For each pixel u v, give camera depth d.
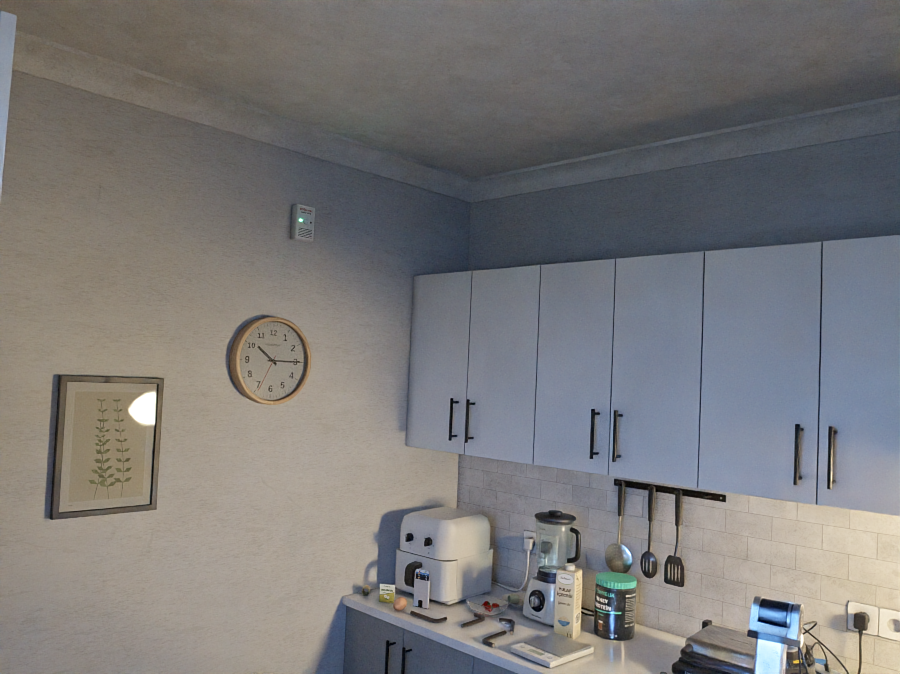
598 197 2.833
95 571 2.121
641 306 2.306
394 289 2.966
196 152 2.351
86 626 2.101
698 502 2.469
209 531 2.382
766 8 1.632
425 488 3.090
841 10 1.621
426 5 1.697
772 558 2.289
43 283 2.023
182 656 2.312
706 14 1.675
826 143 2.267
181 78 2.197
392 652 2.588
